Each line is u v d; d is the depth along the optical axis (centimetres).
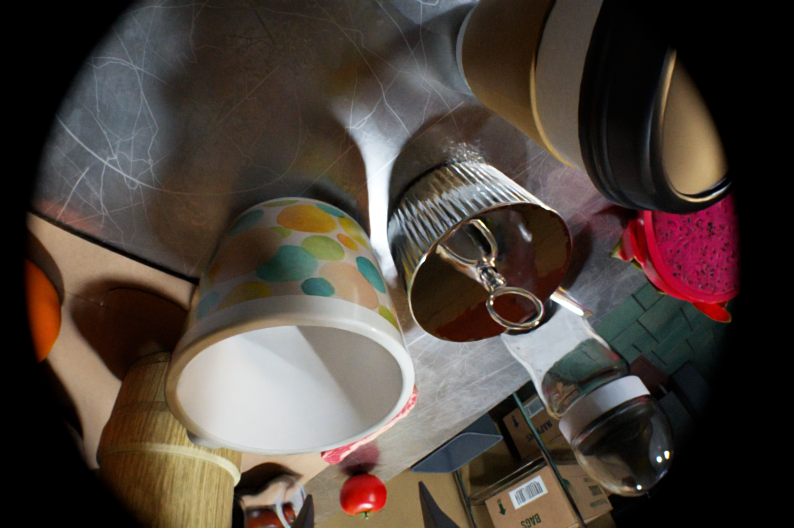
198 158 13.5
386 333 9.5
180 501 13.0
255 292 8.9
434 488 140.7
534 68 7.1
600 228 21.1
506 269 14.5
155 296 16.8
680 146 5.5
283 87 12.6
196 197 14.5
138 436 14.2
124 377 19.9
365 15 11.6
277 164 14.4
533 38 6.8
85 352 18.0
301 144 14.1
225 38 11.1
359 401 13.9
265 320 8.1
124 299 16.4
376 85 13.3
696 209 6.4
